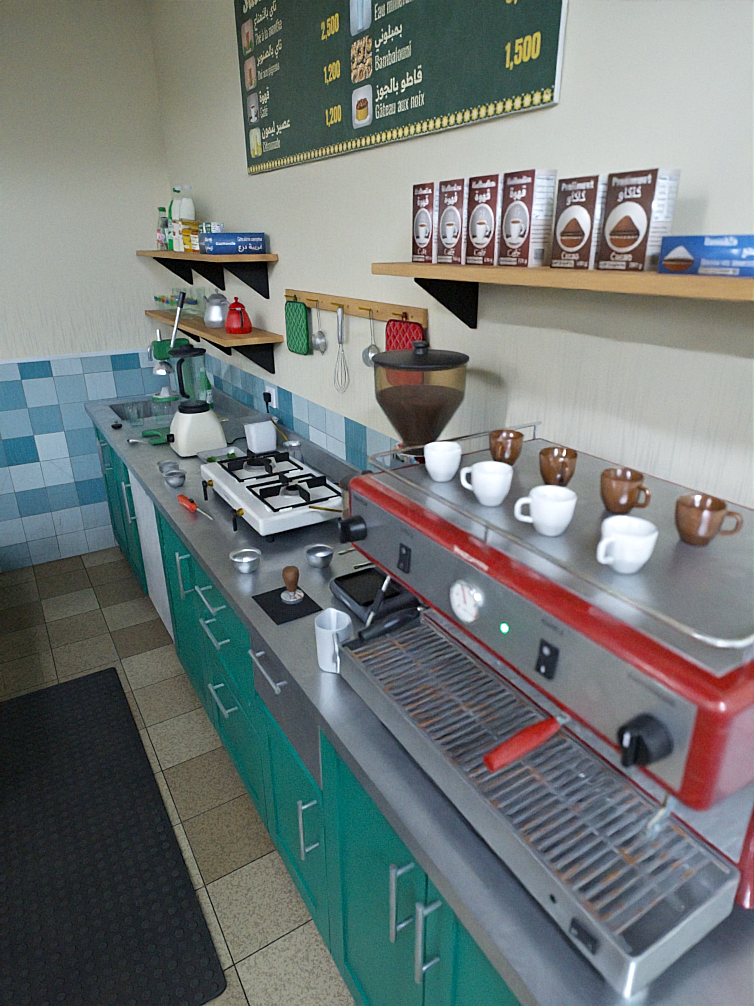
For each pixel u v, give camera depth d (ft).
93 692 8.590
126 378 11.837
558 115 3.983
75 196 10.538
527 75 4.057
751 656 2.041
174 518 6.689
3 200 10.072
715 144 3.222
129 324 11.570
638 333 3.805
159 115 10.787
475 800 2.910
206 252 7.993
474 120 4.527
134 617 10.346
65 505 12.002
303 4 6.152
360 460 7.177
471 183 4.122
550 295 4.324
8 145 9.892
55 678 8.933
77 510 12.143
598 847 2.843
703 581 2.481
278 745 5.235
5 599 10.914
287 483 6.451
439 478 3.493
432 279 4.671
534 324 4.501
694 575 2.525
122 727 7.969
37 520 11.833
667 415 3.751
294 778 5.118
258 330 8.768
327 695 4.074
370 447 6.916
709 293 2.655
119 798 6.964
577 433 4.366
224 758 7.521
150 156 10.907
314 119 6.410
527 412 4.739
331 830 4.483
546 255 3.889
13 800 6.964
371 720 3.860
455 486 3.449
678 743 1.996
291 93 6.704
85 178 10.530
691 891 2.656
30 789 7.098
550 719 2.582
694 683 1.946
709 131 3.234
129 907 5.840
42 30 9.678
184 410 8.469
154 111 10.733
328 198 6.600
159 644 9.648
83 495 12.112
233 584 5.396
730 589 2.424
